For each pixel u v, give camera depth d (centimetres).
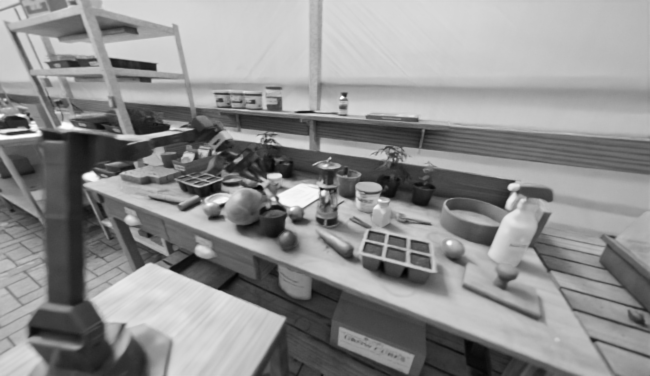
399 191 105.2
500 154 90.7
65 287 31.8
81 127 156.5
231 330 48.5
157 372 40.2
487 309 47.8
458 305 48.5
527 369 43.6
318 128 121.4
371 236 62.9
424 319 46.5
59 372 33.7
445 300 49.6
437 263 60.5
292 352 93.5
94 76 135.9
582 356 39.5
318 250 64.2
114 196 92.7
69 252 31.4
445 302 49.1
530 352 39.9
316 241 68.1
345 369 88.3
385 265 54.8
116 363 35.3
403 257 54.9
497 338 42.1
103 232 210.6
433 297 50.3
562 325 44.8
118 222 111.7
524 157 87.7
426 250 57.6
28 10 130.9
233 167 69.7
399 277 55.5
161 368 40.8
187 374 40.8
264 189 103.3
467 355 118.6
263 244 66.1
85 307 33.1
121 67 118.4
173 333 47.6
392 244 59.7
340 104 99.6
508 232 57.4
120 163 179.3
